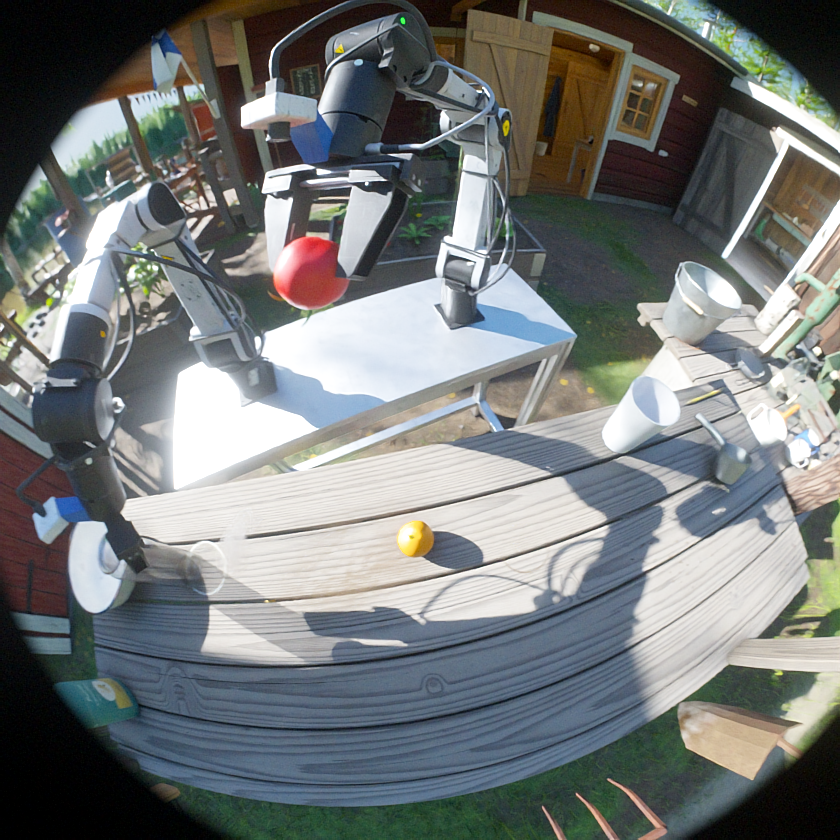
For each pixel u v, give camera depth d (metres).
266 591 0.362
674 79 1.650
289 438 0.509
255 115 0.105
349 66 0.129
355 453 1.236
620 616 0.365
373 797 0.208
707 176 2.444
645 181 3.010
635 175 2.949
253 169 2.829
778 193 2.924
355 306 0.689
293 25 1.316
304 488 0.450
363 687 0.307
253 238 2.446
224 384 0.563
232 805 0.392
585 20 1.225
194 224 2.893
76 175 44.054
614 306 2.007
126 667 0.233
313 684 0.300
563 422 0.532
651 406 0.463
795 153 2.106
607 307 1.981
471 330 0.658
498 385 1.578
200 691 0.255
